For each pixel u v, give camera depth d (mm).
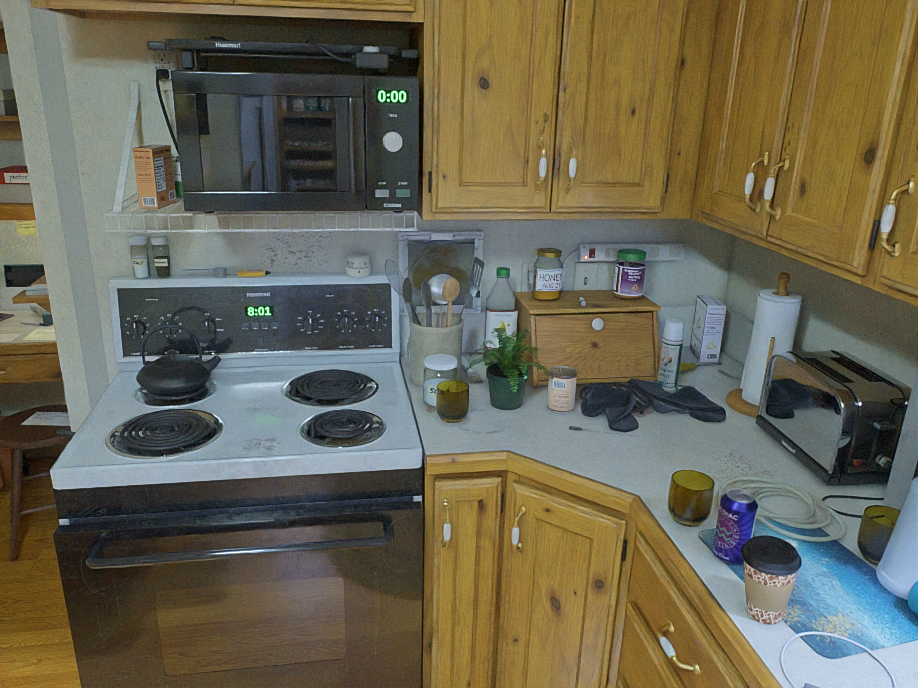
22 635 2316
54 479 1482
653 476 1532
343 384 1908
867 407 1451
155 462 1525
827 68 1308
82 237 1918
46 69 1775
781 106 1433
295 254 2023
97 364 2036
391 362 2082
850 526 1375
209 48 1556
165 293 1935
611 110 1709
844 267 1279
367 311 2032
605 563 1536
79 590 1532
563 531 1587
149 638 1599
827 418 1497
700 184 1791
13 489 2627
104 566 1458
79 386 2049
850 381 1525
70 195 1879
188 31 1797
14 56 1755
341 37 1857
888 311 1613
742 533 1223
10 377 2713
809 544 1312
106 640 1583
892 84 1150
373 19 1572
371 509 1591
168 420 1684
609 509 1519
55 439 2615
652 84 1699
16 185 2777
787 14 1402
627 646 1508
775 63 1445
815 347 1862
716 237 2211
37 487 3137
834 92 1292
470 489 1633
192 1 1494
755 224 1530
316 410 1783
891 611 1148
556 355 1968
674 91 1715
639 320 2011
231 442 1617
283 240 2005
